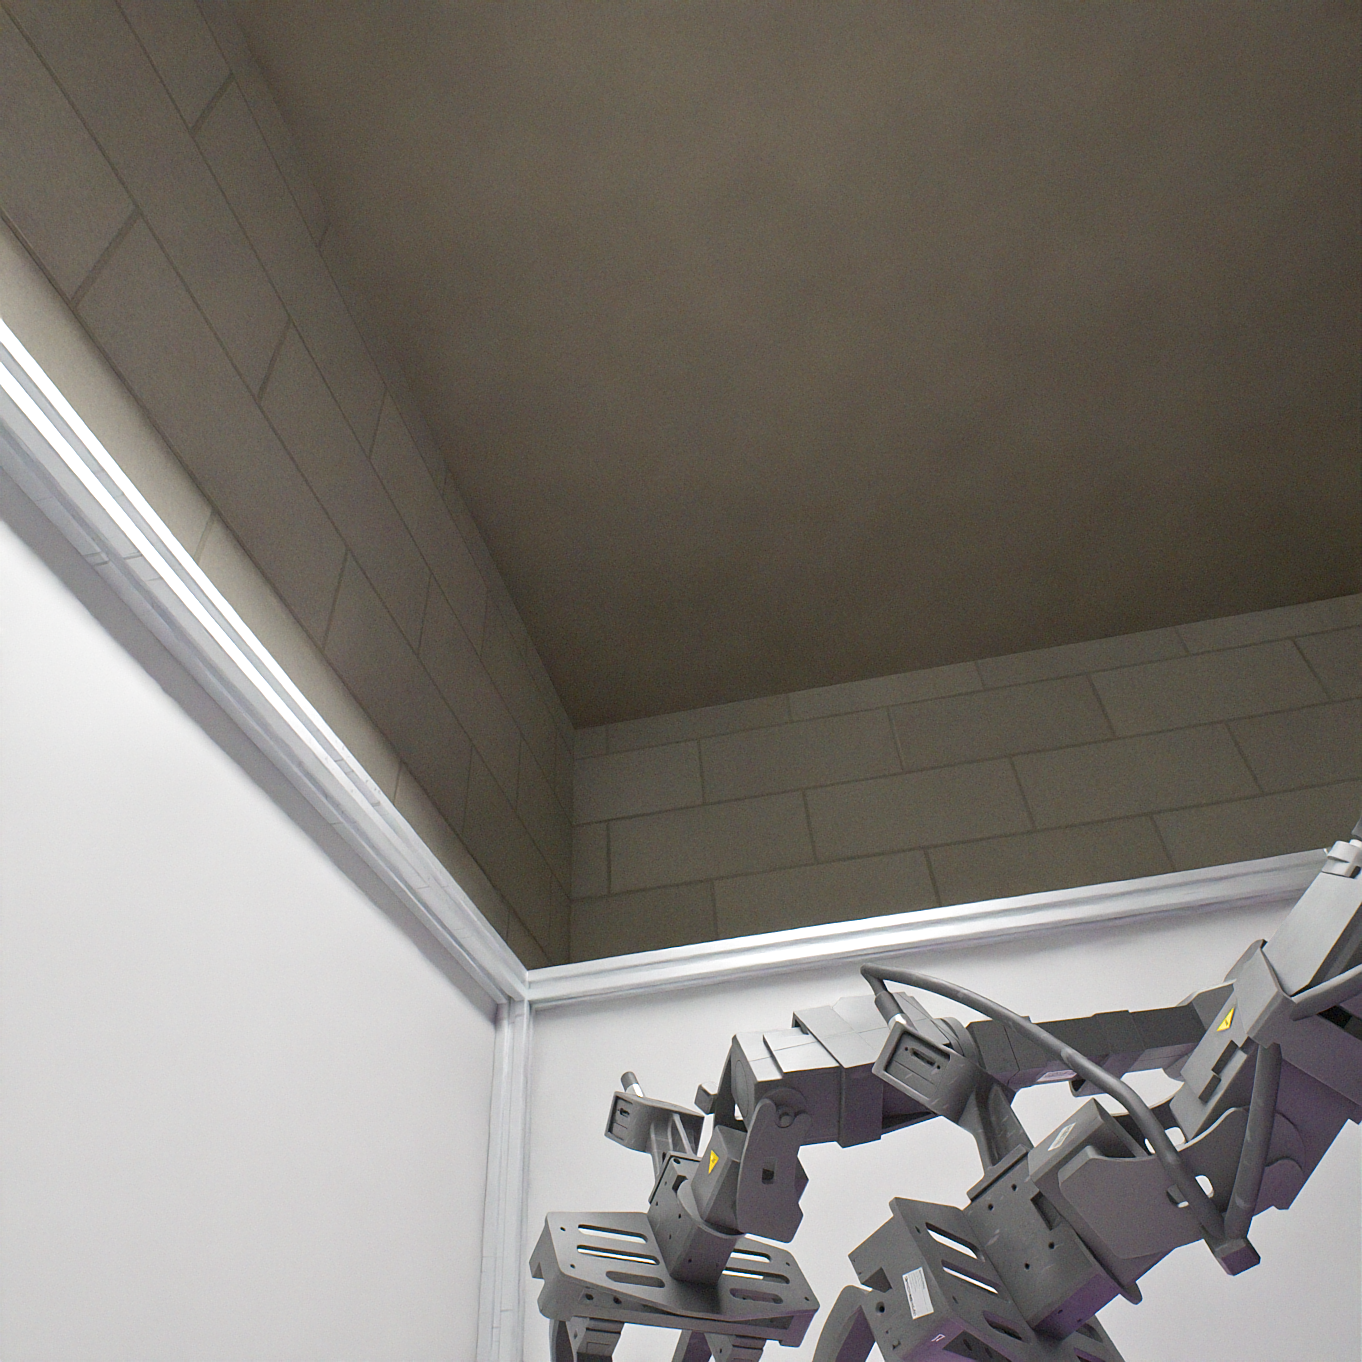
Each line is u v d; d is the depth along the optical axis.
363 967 0.928
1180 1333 0.940
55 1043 0.552
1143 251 1.715
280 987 0.787
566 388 1.845
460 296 1.694
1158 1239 0.318
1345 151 1.606
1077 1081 0.533
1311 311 1.827
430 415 1.871
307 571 1.294
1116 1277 0.331
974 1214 0.368
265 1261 0.702
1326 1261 0.955
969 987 1.191
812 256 1.682
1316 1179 0.996
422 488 1.794
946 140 1.550
